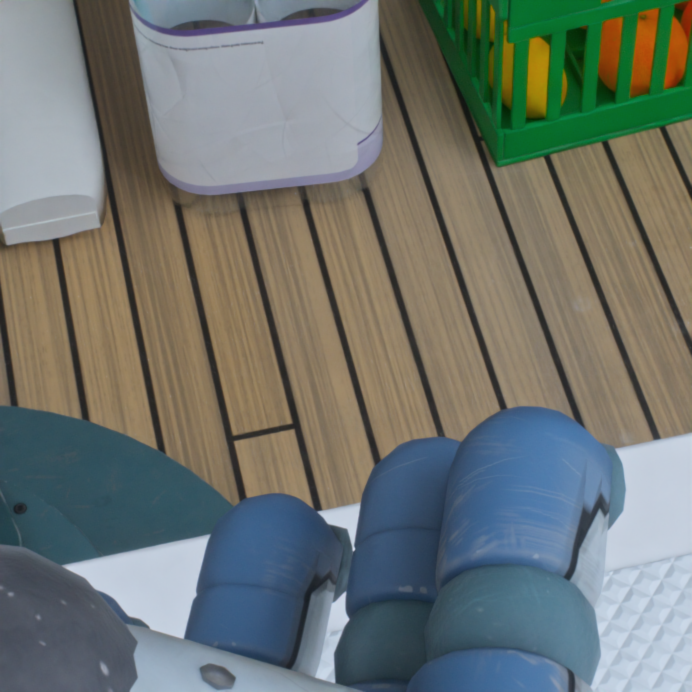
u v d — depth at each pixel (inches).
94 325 56.87
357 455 53.67
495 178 59.84
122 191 60.11
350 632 6.58
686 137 60.59
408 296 57.09
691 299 56.60
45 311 57.27
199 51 53.38
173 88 54.71
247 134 56.26
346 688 4.46
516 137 59.14
